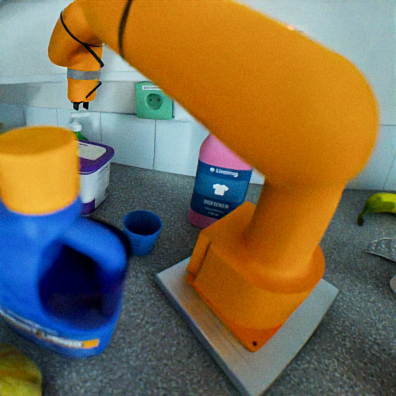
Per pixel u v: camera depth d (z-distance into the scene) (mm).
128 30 150
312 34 207
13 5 727
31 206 117
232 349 68
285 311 59
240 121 79
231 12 81
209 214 252
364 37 119
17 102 803
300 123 50
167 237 270
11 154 116
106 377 94
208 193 255
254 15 72
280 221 95
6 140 140
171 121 439
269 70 64
